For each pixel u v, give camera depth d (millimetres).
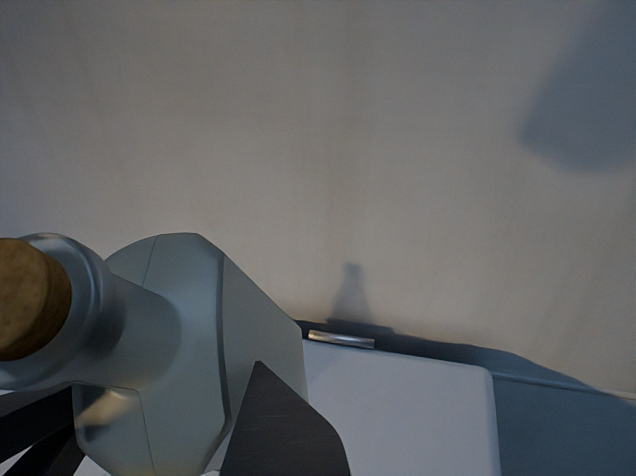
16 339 68
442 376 540
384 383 534
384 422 499
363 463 467
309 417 90
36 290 69
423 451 476
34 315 68
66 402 116
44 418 109
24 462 112
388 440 484
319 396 522
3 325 68
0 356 69
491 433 492
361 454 474
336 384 533
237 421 90
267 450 76
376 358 558
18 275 70
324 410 509
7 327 68
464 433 490
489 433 491
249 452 76
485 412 508
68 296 75
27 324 68
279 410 95
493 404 519
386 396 521
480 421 499
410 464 466
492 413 510
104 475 460
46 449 115
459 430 492
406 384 532
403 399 519
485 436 487
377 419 501
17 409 101
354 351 567
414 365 551
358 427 495
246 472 69
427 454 474
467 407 511
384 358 558
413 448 478
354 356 561
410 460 469
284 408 96
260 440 81
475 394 523
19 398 108
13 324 68
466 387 529
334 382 535
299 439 80
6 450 98
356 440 485
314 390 527
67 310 75
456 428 494
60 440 117
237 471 70
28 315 68
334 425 497
